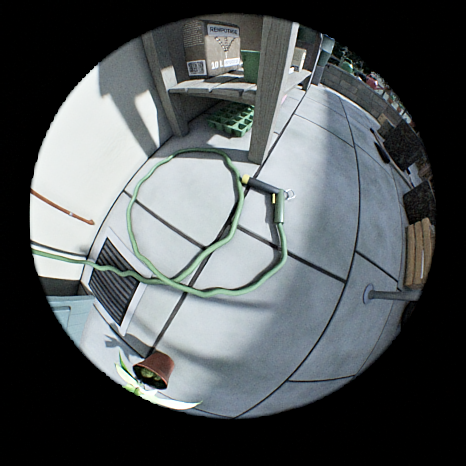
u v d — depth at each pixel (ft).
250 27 0.869
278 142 1.761
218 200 1.423
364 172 1.673
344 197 1.461
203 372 0.754
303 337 0.906
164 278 1.041
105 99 0.585
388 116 2.728
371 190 1.538
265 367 0.785
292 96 2.604
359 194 1.513
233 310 1.053
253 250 1.250
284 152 1.688
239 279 1.157
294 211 1.383
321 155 1.714
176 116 1.435
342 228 1.312
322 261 1.191
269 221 1.345
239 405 0.478
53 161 0.384
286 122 2.020
